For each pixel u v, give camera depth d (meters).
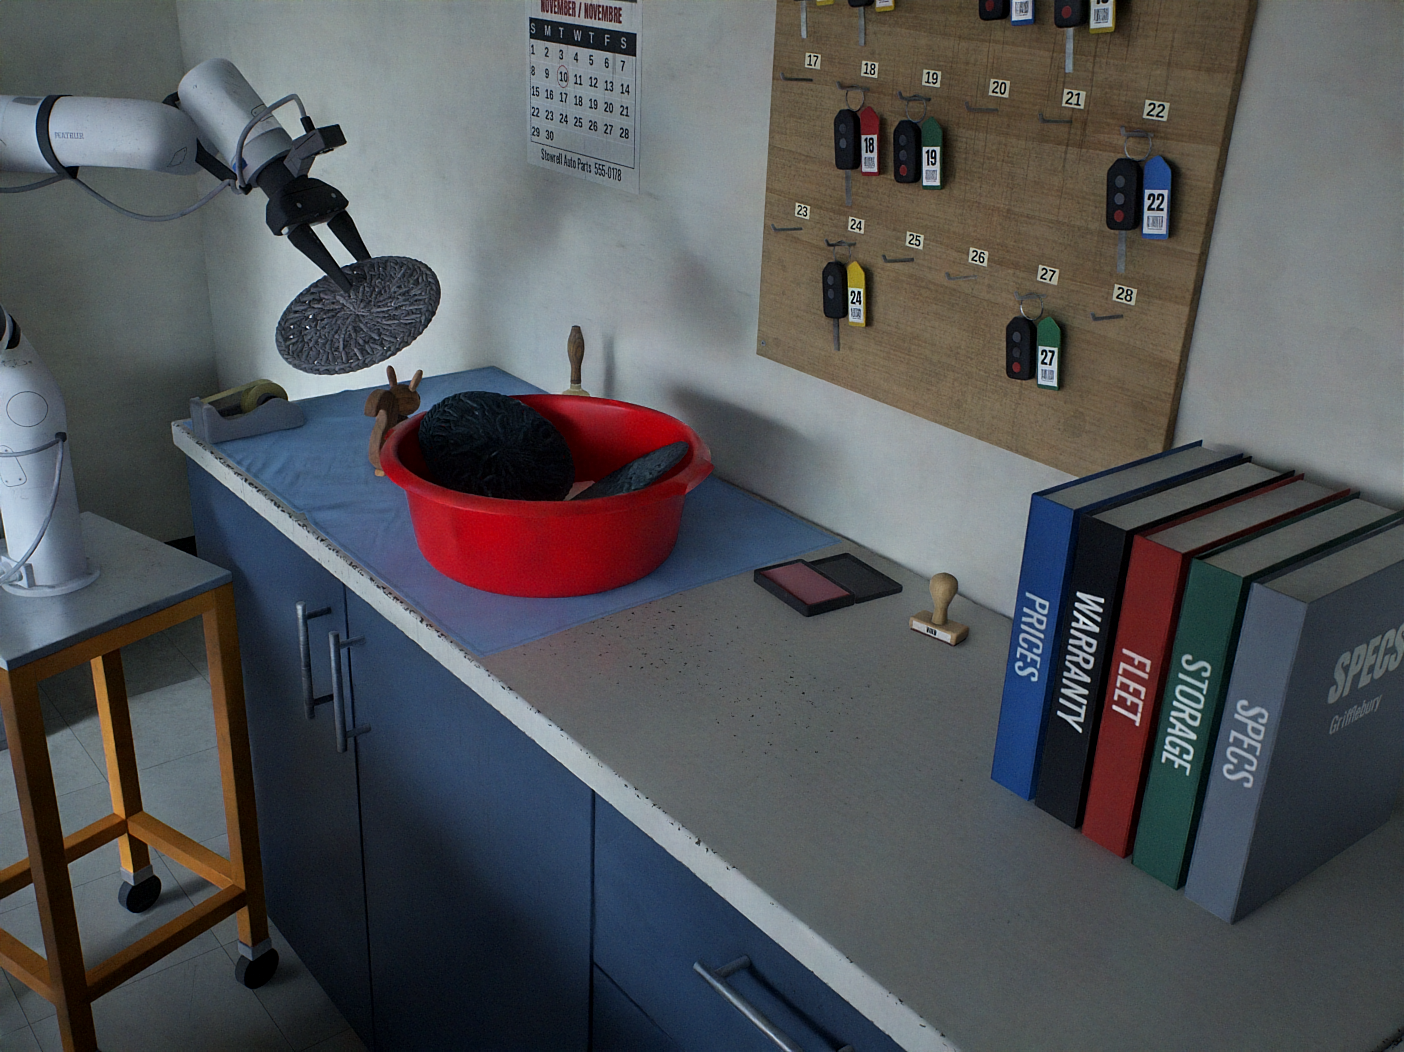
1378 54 1.171
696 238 1.931
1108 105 1.360
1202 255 1.323
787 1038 1.121
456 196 2.427
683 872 1.262
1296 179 1.248
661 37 1.894
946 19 1.491
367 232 2.731
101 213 3.288
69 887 1.951
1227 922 1.141
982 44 1.461
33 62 3.098
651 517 1.608
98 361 3.398
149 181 3.330
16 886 2.254
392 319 1.565
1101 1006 1.046
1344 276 1.233
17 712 1.811
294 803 2.100
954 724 1.404
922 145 1.527
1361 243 1.215
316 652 1.882
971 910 1.141
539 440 1.800
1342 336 1.246
